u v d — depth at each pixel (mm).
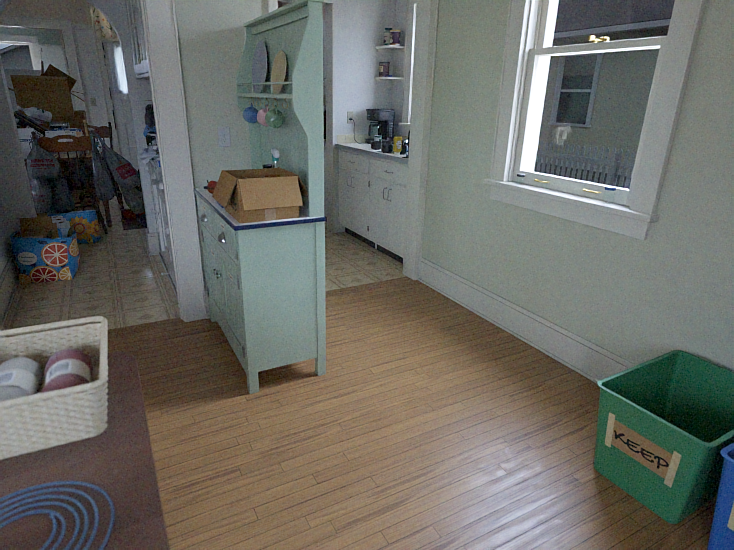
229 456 1906
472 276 3239
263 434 2034
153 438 1996
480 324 3070
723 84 1793
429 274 3654
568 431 2094
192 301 2988
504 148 2783
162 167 2712
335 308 3254
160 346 2719
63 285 3536
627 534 1602
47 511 719
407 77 4533
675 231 2026
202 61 2605
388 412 2194
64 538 680
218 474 1815
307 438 2016
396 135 4874
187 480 1784
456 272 3386
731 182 1818
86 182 4691
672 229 2035
